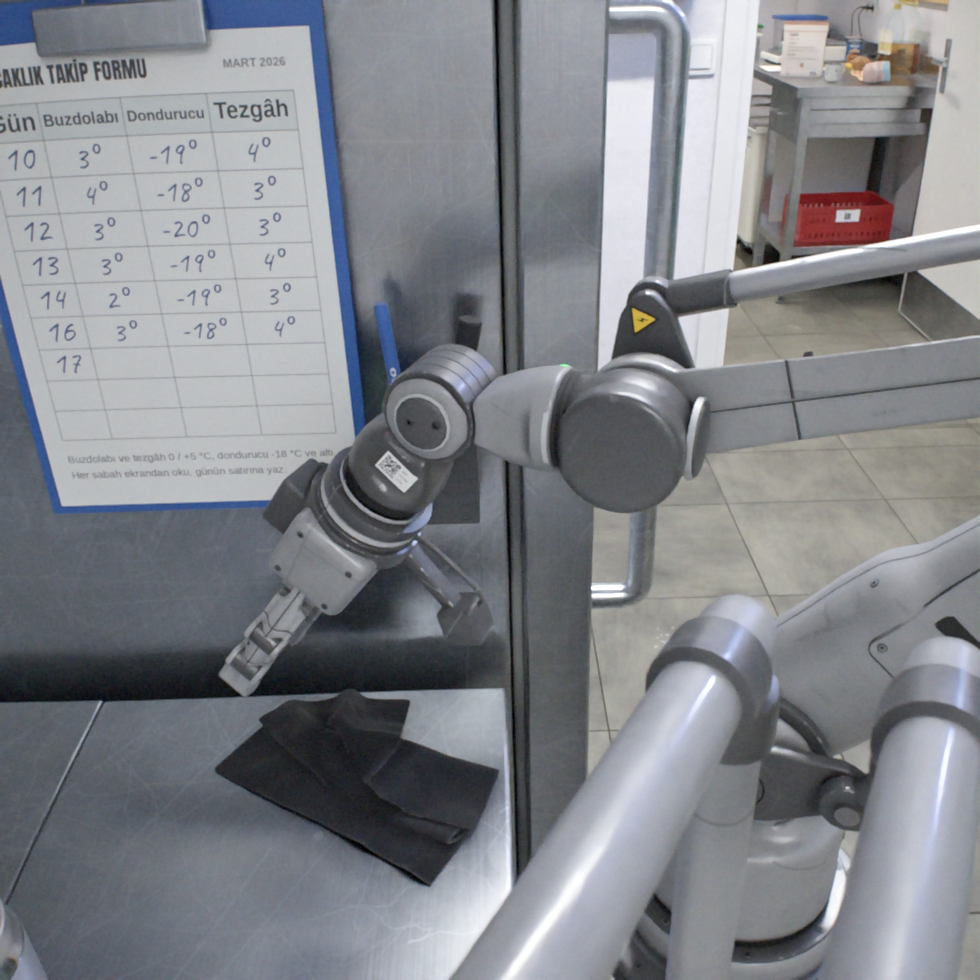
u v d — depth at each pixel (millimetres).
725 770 225
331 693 775
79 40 517
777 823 484
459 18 534
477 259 600
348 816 624
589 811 148
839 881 540
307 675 765
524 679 791
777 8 5750
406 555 531
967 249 398
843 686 435
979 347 382
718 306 451
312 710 710
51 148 552
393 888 578
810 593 2339
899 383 400
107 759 678
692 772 163
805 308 4178
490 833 611
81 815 633
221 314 600
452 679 770
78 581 717
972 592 396
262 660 576
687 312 458
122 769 669
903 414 406
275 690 772
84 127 547
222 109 544
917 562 418
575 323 625
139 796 647
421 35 538
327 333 607
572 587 730
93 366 616
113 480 655
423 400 451
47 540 698
